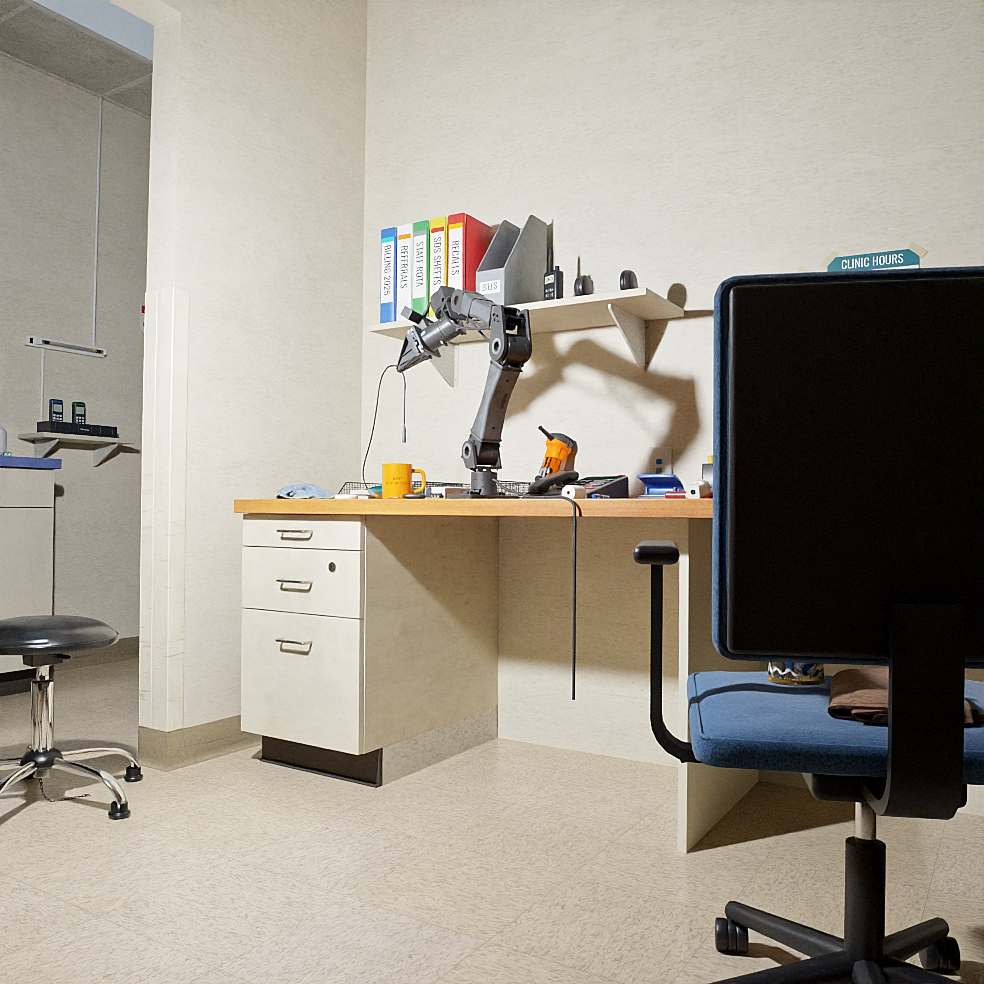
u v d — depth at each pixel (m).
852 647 0.914
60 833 1.859
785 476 0.917
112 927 1.442
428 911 1.522
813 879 1.658
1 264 3.535
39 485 3.263
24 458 3.183
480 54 2.800
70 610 3.795
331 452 2.900
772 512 0.922
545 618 2.630
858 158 2.179
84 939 1.398
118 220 4.004
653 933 1.444
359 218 3.026
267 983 1.278
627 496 2.337
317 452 2.843
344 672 2.174
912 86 2.113
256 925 1.460
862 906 1.123
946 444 0.881
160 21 2.418
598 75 2.573
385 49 3.014
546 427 2.642
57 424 3.596
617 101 2.538
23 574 3.207
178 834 1.868
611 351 2.533
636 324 2.420
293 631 2.270
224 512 2.510
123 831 1.879
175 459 2.362
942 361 0.877
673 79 2.447
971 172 2.041
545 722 2.622
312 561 2.240
